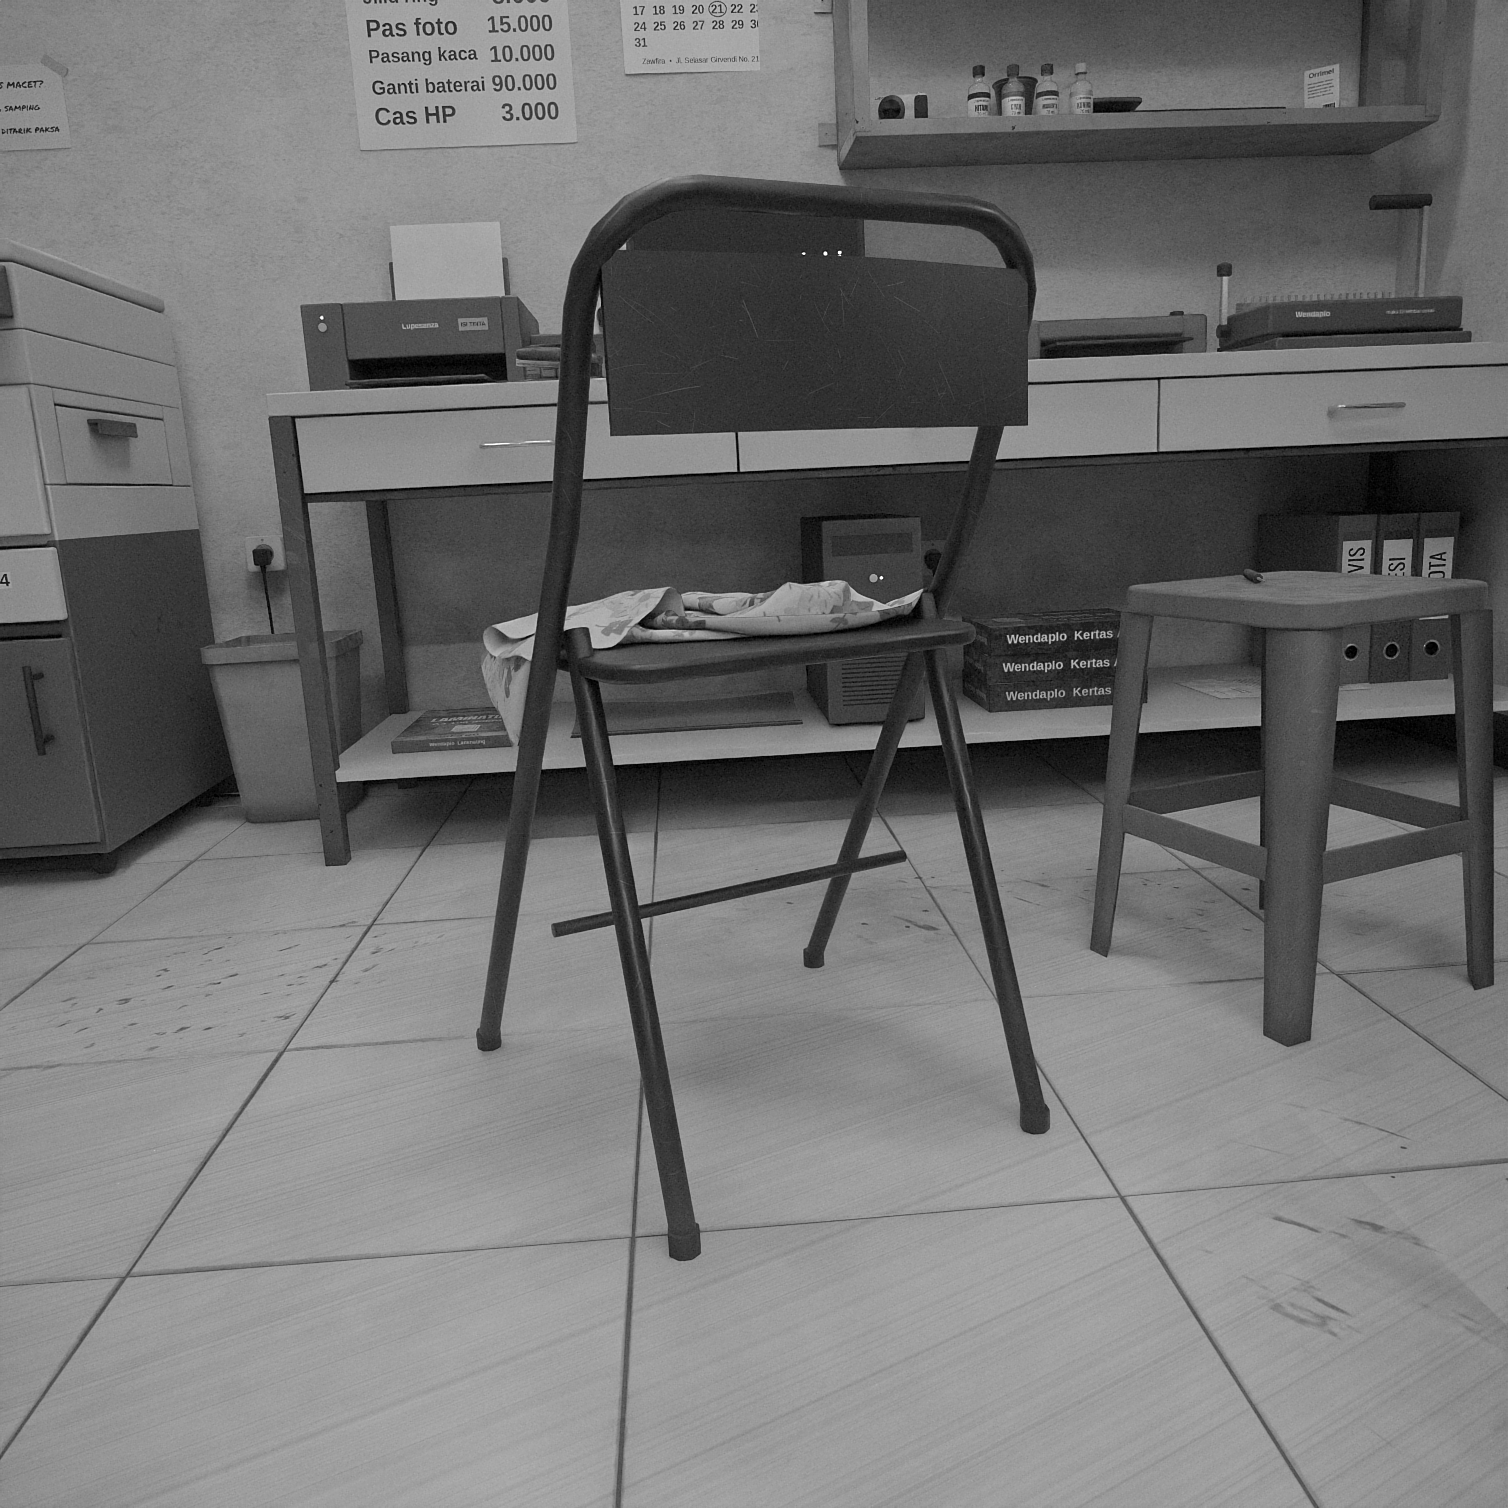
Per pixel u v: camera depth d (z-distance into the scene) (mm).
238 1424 793
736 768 2602
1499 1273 878
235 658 2237
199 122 2328
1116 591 2641
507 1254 961
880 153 2310
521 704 1042
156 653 2212
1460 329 2166
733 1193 1030
